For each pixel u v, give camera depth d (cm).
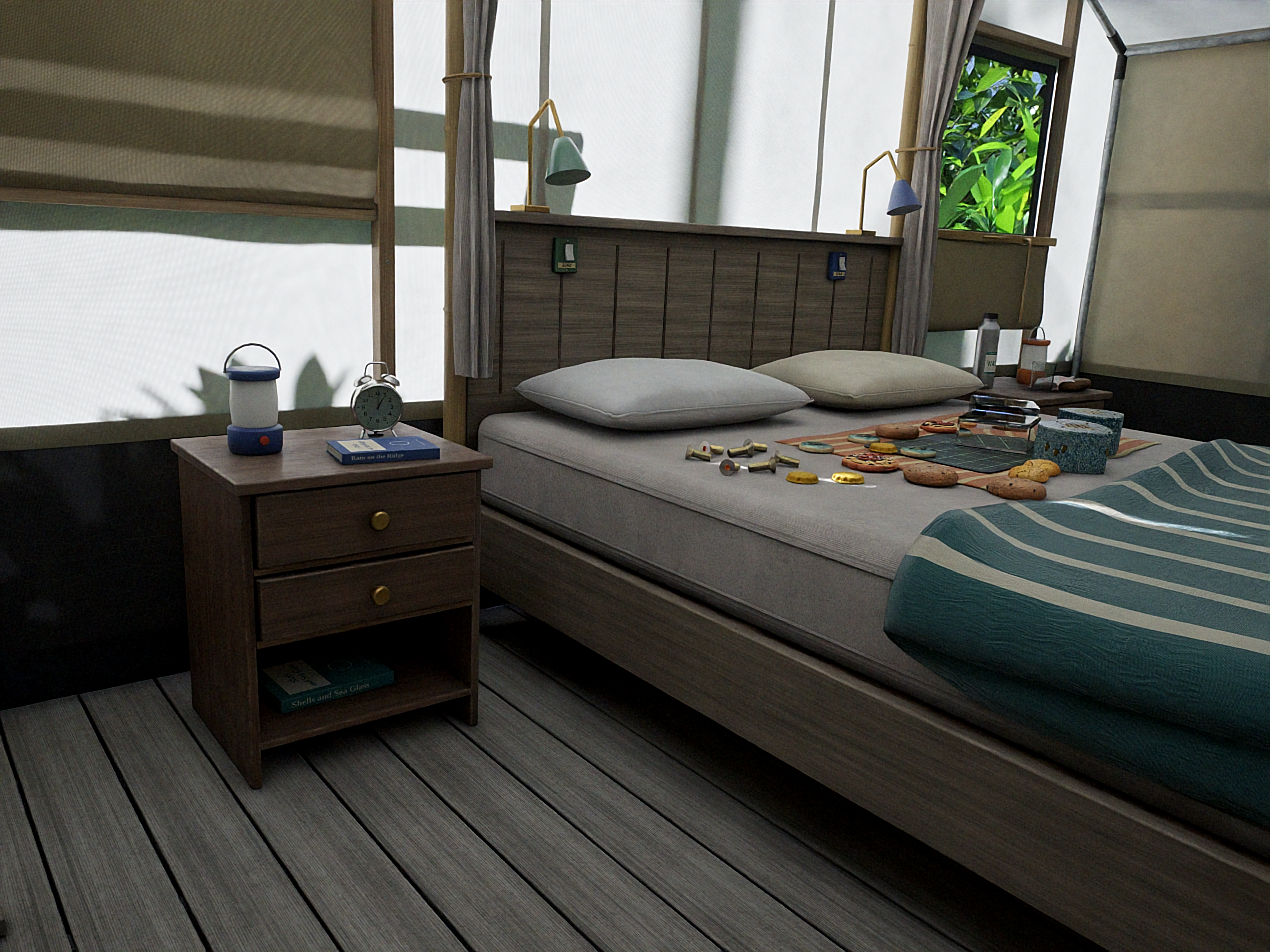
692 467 187.4
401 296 228.9
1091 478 195.3
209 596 183.2
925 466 184.2
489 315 218.3
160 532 206.6
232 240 203.1
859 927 146.4
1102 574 133.0
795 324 296.7
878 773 143.3
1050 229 379.4
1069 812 120.4
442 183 229.7
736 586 168.2
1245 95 360.2
